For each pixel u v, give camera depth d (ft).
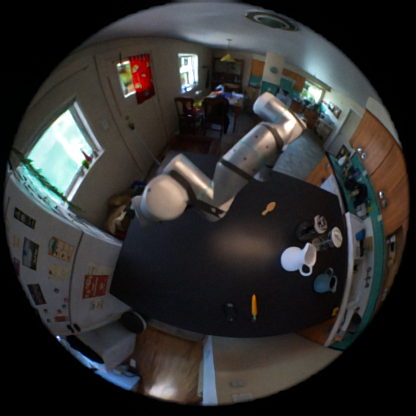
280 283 1.944
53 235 0.800
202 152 7.179
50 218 0.758
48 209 0.803
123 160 4.756
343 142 6.221
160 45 2.437
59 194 1.578
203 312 1.745
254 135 0.963
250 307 1.762
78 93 1.215
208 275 2.095
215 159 3.402
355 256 1.847
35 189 0.692
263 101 0.946
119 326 2.600
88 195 3.310
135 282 1.948
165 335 3.145
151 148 6.640
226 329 1.548
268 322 1.544
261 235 2.440
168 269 2.127
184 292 1.931
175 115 7.673
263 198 2.845
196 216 2.635
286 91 9.485
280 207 2.736
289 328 1.359
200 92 8.686
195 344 2.985
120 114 3.442
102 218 4.237
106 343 1.157
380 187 1.147
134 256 2.200
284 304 1.703
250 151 0.969
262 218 2.614
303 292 1.762
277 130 0.890
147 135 5.841
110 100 2.615
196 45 4.573
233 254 2.277
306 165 7.693
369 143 1.397
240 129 9.314
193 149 7.333
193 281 2.037
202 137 7.530
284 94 9.657
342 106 4.480
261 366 0.885
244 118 10.467
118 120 3.508
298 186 3.045
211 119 7.208
